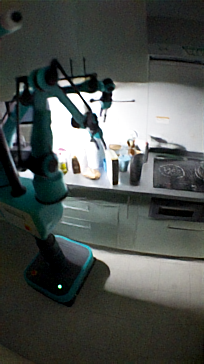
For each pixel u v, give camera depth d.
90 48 0.897
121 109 1.423
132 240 1.441
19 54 0.999
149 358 0.771
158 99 1.283
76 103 1.434
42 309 1.157
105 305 1.192
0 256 1.599
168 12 0.622
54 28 0.844
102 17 0.750
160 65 1.113
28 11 0.769
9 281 1.361
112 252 1.639
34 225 0.775
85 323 1.065
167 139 1.464
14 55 1.009
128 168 1.340
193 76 1.082
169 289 1.247
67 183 1.220
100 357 0.817
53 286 1.137
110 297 1.250
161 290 1.252
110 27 0.785
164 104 1.292
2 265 1.507
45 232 0.783
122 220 1.319
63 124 1.657
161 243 1.370
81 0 0.689
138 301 1.197
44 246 1.055
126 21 0.738
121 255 1.602
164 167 1.312
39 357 0.789
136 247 1.490
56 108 1.570
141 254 1.590
